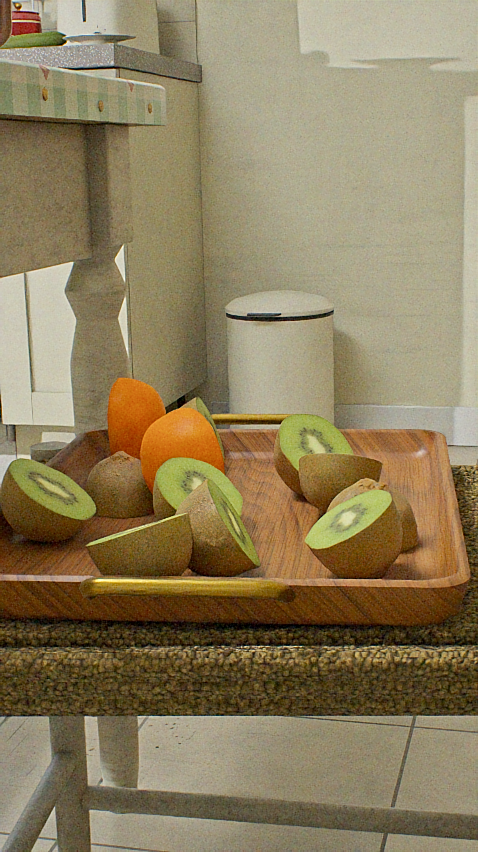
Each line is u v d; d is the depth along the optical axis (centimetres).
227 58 290.7
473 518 78.9
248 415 96.5
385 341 295.7
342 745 146.4
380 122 285.1
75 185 113.2
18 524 72.7
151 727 152.5
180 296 284.0
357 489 72.1
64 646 62.4
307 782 138.0
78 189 114.0
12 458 269.9
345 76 284.9
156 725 153.0
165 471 72.4
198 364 300.1
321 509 76.9
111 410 86.6
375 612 60.4
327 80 286.1
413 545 71.5
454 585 59.6
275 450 82.2
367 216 290.4
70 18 261.9
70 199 112.1
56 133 108.6
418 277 290.5
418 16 278.2
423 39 279.0
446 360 293.0
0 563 70.6
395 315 293.8
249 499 82.7
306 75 287.0
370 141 286.6
